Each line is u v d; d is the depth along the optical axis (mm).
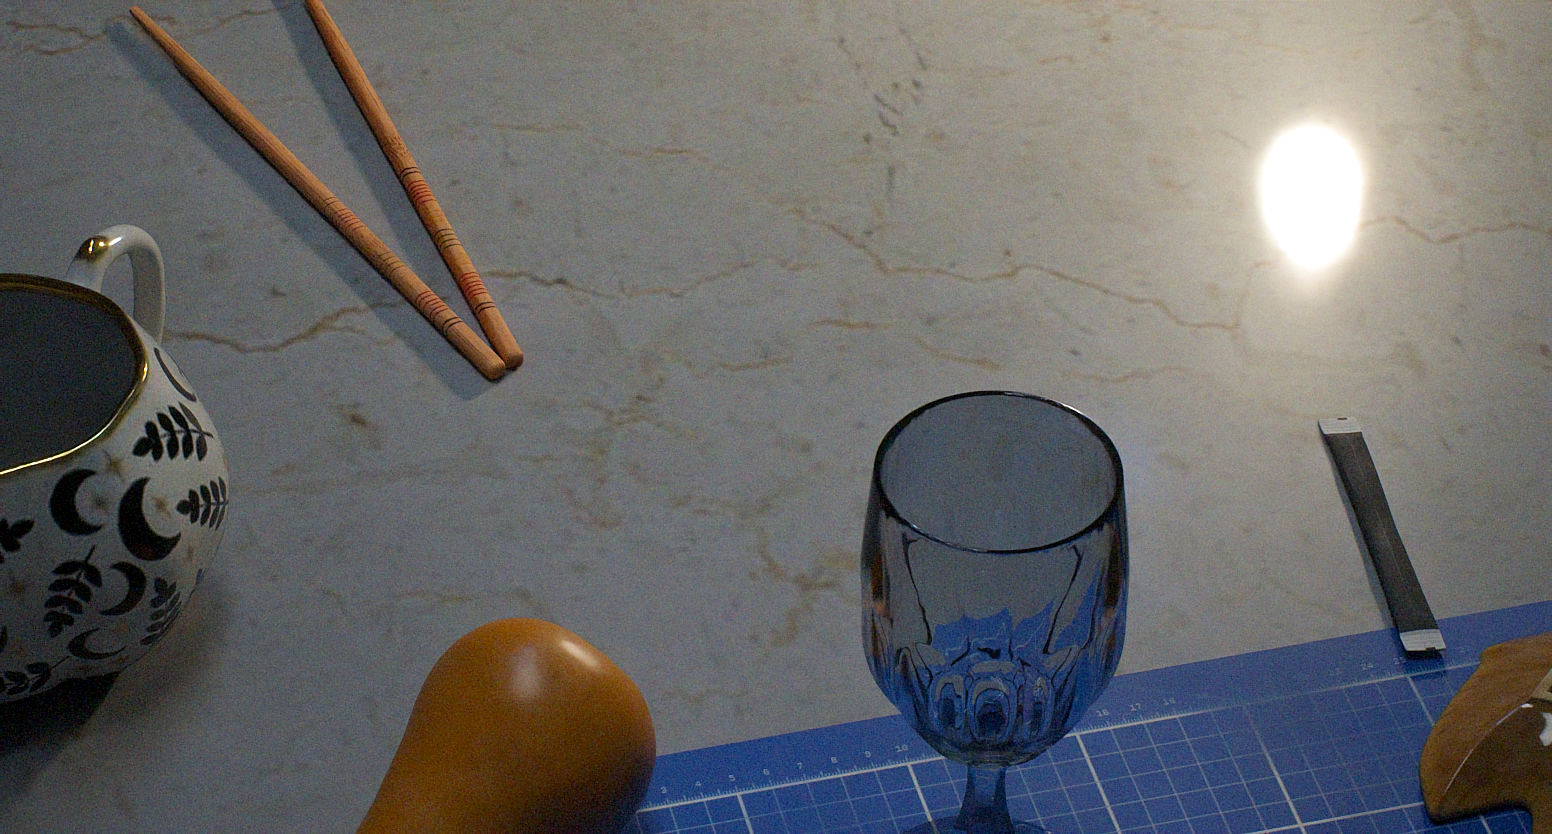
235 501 1402
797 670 1338
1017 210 1505
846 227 1500
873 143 1535
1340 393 1429
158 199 1521
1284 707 1317
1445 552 1370
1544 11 1584
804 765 1304
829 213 1506
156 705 1333
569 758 1235
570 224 1505
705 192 1516
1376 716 1314
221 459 1329
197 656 1349
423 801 1235
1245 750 1304
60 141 1547
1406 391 1429
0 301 1355
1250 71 1561
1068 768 1300
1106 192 1511
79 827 1295
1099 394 1431
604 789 1242
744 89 1561
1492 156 1521
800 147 1534
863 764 1304
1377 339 1449
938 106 1550
